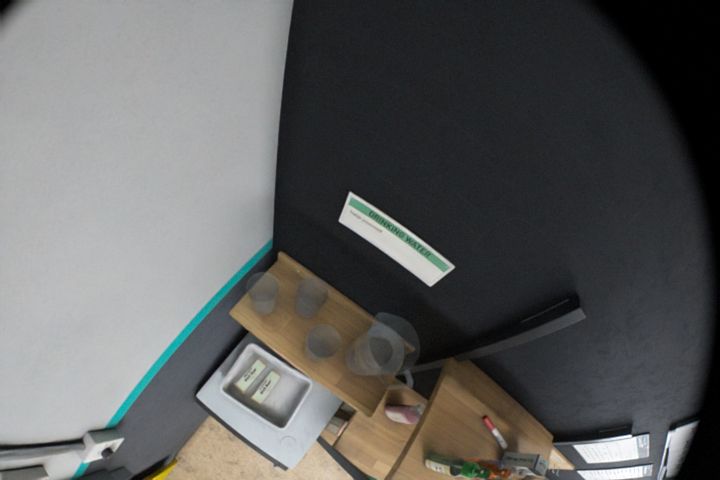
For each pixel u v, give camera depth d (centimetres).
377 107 20.9
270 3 11.6
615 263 10.3
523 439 35.6
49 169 8.8
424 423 36.5
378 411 71.6
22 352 11.8
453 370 41.7
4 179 5.2
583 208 11.6
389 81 17.4
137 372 37.3
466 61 10.9
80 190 12.8
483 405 39.0
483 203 21.4
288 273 62.3
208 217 32.5
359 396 51.6
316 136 29.0
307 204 41.8
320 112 25.4
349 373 53.7
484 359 40.1
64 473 21.4
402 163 24.9
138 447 55.6
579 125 7.0
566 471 39.8
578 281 16.3
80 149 10.5
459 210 24.4
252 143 29.2
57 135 7.8
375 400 51.6
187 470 119.9
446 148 19.8
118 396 34.2
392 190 28.9
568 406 27.0
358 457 64.2
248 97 22.0
